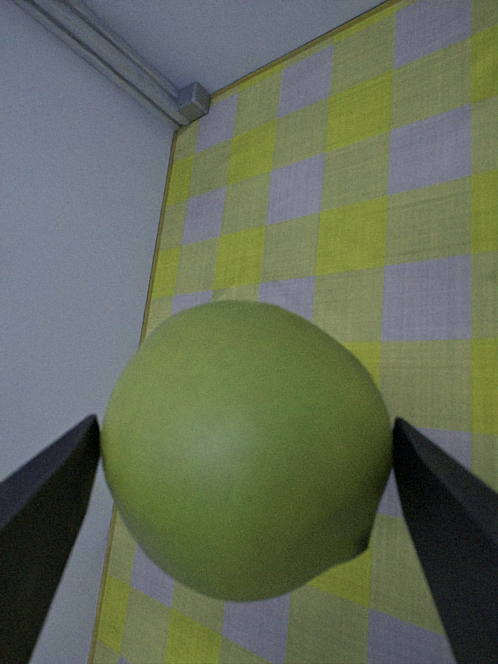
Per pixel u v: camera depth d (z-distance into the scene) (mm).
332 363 85
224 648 217
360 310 213
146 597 257
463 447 171
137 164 322
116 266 304
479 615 69
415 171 212
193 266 300
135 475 80
